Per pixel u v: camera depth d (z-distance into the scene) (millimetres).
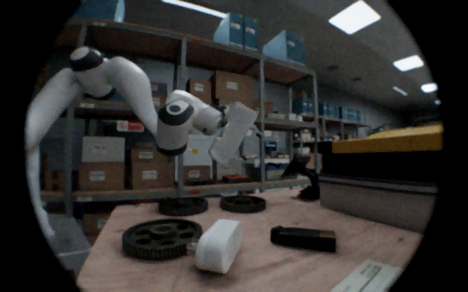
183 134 538
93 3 1167
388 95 5753
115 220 334
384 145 305
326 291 151
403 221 269
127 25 1226
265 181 1752
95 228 1142
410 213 259
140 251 209
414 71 3804
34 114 457
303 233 244
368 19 2403
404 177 275
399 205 279
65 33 1167
